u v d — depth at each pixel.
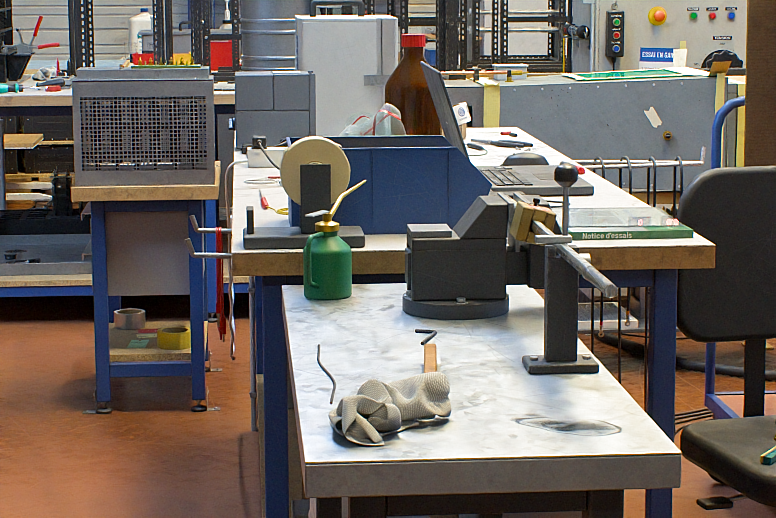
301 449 1.954
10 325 6.532
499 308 2.603
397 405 1.986
